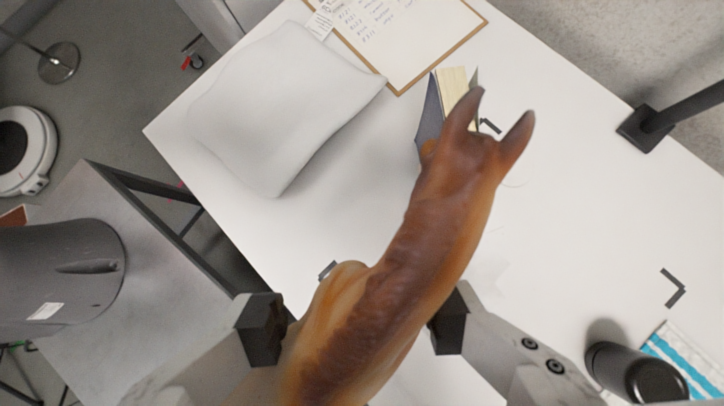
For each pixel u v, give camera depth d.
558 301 0.390
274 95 0.475
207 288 0.541
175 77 1.385
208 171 0.481
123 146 1.352
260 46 0.463
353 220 0.440
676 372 0.293
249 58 0.454
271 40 0.472
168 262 0.558
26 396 1.151
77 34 1.502
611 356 0.335
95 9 1.518
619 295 0.383
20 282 0.422
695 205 0.391
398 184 0.442
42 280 0.448
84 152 1.371
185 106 0.508
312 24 0.498
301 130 0.422
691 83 0.375
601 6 0.390
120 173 0.694
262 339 0.076
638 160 0.409
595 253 0.395
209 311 0.533
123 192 0.619
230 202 0.467
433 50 0.469
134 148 1.343
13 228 0.456
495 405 0.378
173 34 1.430
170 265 0.557
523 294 0.397
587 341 0.378
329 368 0.064
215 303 0.534
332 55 0.483
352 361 0.060
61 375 0.544
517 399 0.055
